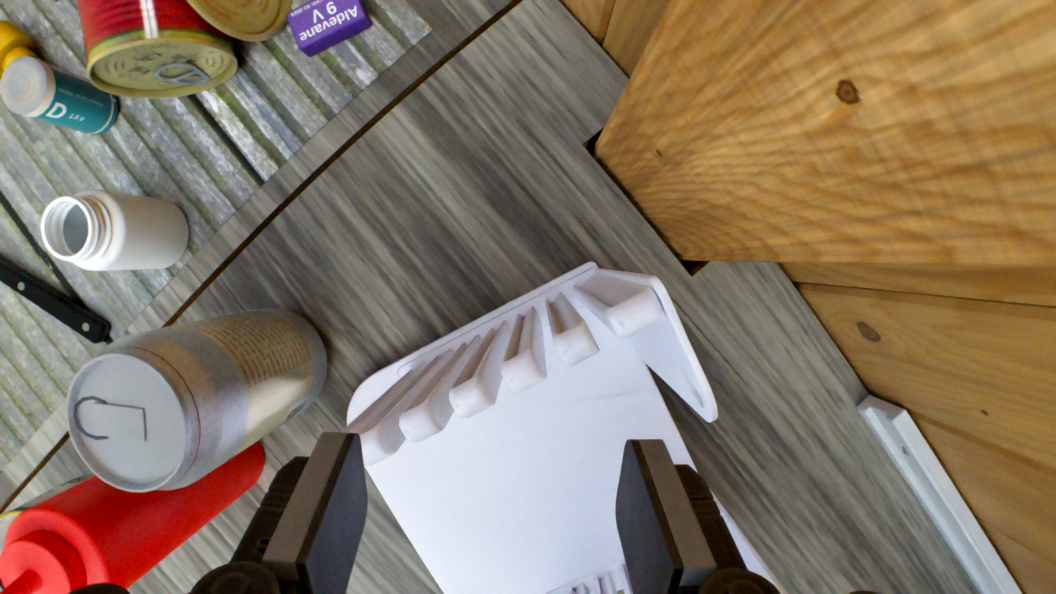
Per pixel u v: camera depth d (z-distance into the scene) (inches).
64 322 13.88
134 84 12.32
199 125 13.62
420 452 13.67
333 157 13.96
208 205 13.89
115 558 8.44
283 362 11.08
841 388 13.90
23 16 13.25
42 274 14.18
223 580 2.67
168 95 13.21
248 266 13.71
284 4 13.00
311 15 12.58
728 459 14.17
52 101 11.38
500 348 9.92
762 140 5.92
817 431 14.05
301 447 14.28
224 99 13.53
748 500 14.31
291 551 3.03
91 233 10.64
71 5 13.21
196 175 13.79
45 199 13.90
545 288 13.14
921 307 8.89
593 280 11.85
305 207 13.51
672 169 9.44
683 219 11.17
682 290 13.65
